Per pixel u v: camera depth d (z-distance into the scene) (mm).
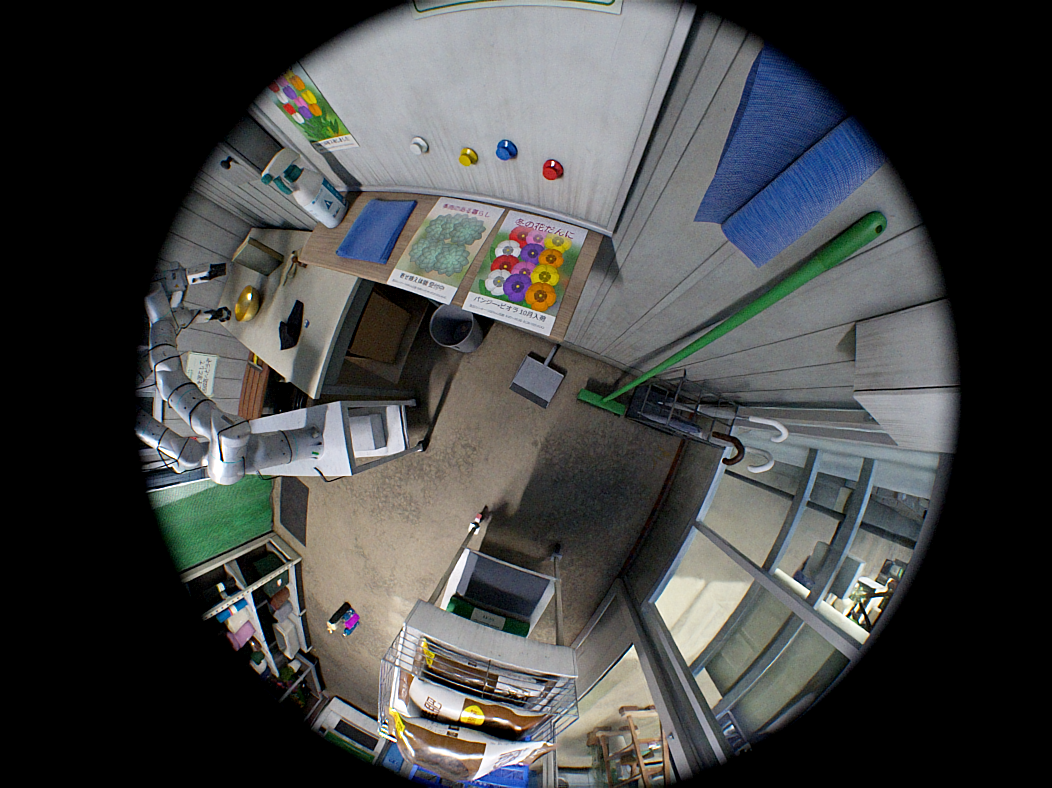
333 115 159
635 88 118
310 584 1285
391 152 257
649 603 959
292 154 185
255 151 158
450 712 280
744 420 931
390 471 1336
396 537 1317
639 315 648
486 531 1322
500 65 118
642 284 494
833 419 447
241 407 923
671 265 389
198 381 614
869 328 190
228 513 829
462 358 1362
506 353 1363
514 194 331
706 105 111
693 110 122
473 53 104
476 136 221
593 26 68
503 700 381
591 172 245
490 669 448
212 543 627
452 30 76
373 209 347
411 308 1185
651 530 1305
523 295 351
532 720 306
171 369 218
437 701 295
